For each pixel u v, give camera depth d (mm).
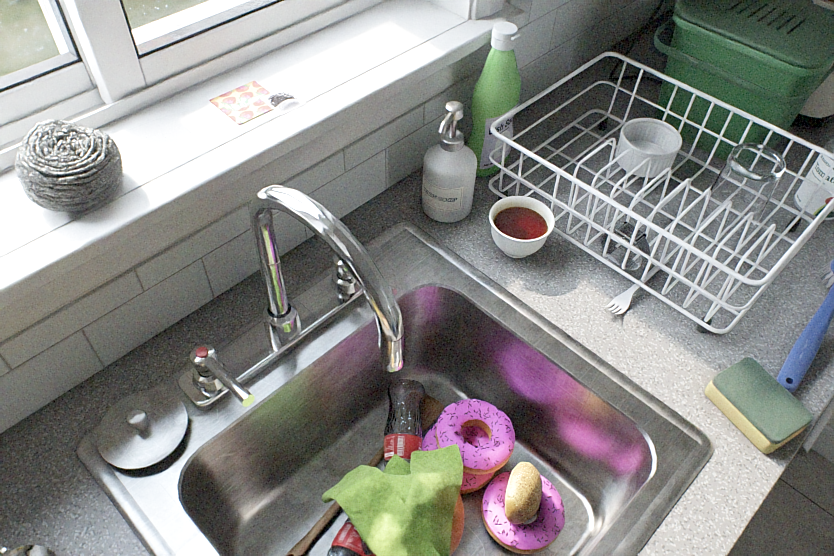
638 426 752
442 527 785
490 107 927
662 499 694
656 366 807
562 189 1014
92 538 655
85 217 649
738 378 761
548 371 820
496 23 884
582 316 854
